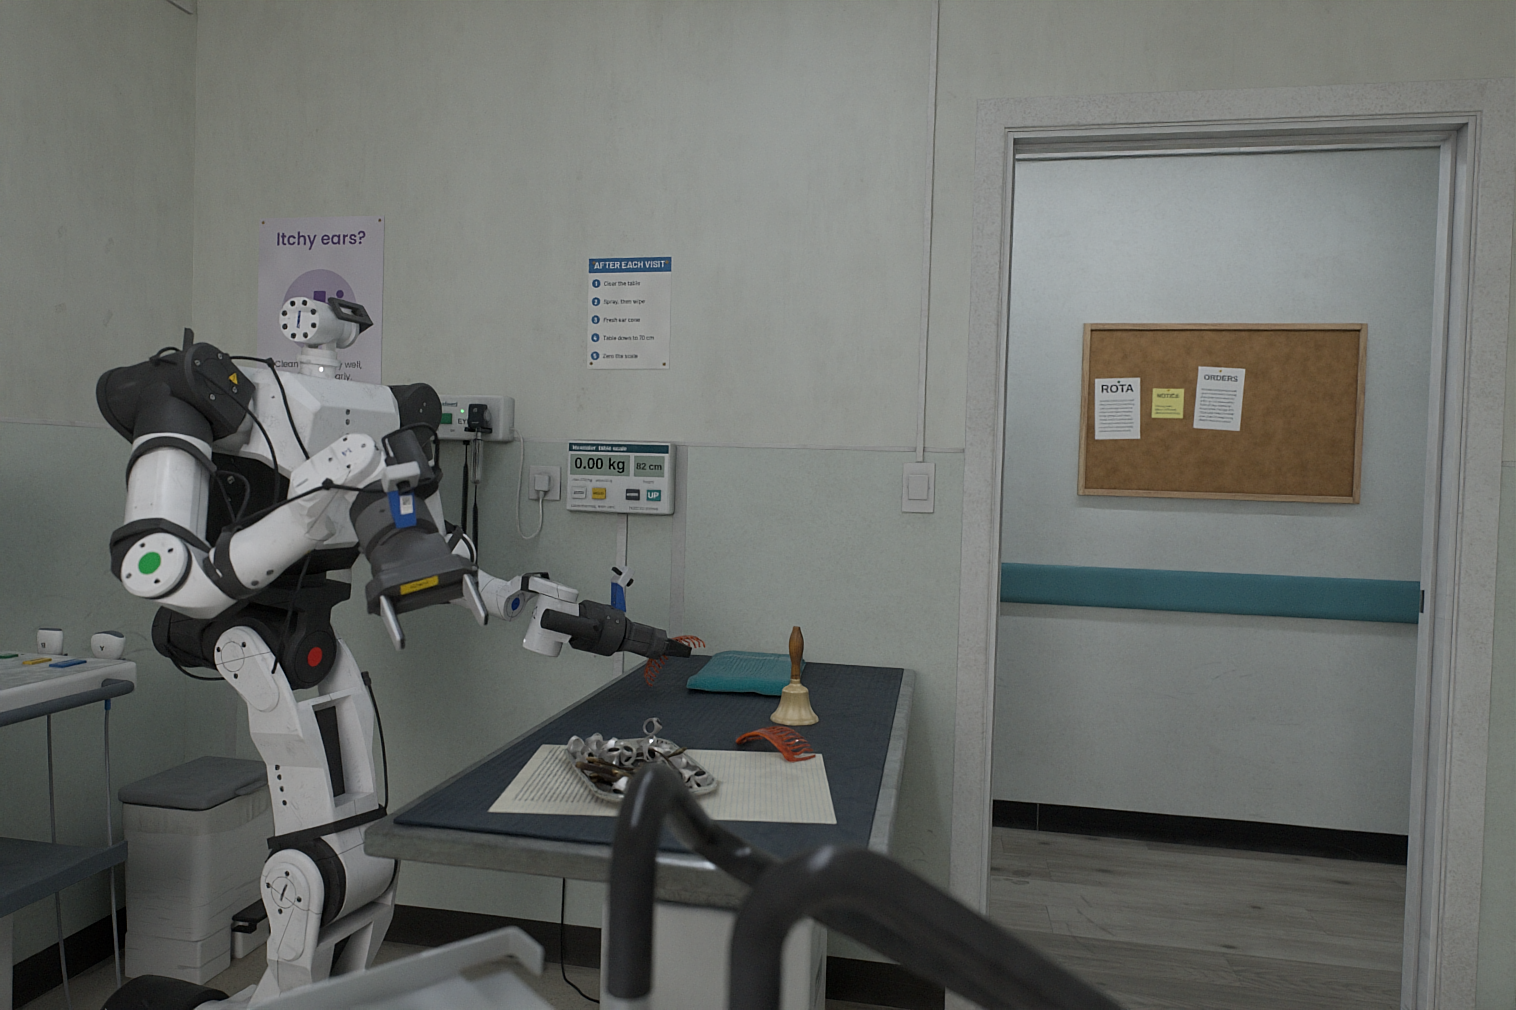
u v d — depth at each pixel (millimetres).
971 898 2279
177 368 1276
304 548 1217
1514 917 2080
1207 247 3400
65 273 2271
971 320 2254
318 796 1473
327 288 2575
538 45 2457
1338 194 3320
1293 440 3346
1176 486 3420
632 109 2414
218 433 1331
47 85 2210
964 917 493
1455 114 2074
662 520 2417
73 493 2311
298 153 2587
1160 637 3452
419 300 2530
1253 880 3146
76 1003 2237
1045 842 3424
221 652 1487
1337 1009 2376
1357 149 3299
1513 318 2061
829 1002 2338
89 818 2386
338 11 2558
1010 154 2248
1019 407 3528
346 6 2554
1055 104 2211
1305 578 3342
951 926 489
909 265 2294
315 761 1467
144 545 1176
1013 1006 573
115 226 2403
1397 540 3304
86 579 2354
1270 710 3388
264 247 2608
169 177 2563
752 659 2111
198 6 2636
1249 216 3373
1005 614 3550
